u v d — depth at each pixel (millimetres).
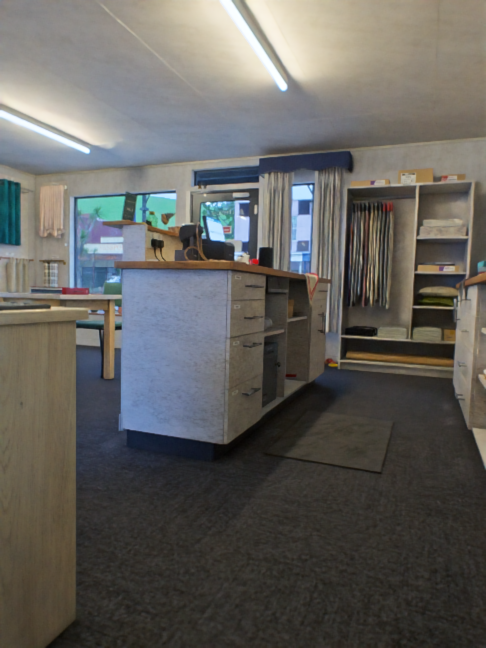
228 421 2069
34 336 933
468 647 1041
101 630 1061
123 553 1372
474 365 2381
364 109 4041
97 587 1213
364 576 1293
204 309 2069
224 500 1738
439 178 4822
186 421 2135
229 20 2772
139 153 5547
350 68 3317
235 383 2124
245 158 5571
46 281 6651
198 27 2855
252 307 2280
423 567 1344
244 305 2178
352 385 4020
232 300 2064
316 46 3035
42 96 3961
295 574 1293
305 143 5002
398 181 4682
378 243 4696
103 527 1517
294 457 2195
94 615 1109
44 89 3819
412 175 4631
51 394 984
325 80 3514
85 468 2007
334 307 5164
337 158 5001
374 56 3141
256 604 1164
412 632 1083
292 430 2626
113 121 4507
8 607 908
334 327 5204
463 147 4725
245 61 3260
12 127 4761
